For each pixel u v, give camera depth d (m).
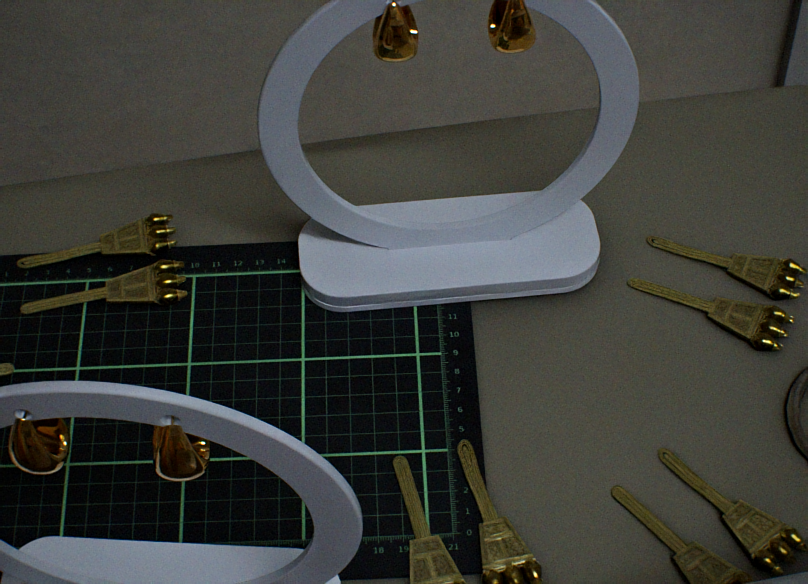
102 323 0.668
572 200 0.663
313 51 0.579
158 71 0.815
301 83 0.592
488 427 0.634
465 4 0.815
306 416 0.635
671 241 0.695
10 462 0.622
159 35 0.795
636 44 0.859
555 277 0.666
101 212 0.713
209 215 0.710
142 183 0.724
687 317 0.669
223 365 0.652
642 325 0.666
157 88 0.825
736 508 0.603
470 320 0.666
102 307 0.673
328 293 0.662
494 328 0.666
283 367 0.651
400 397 0.641
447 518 0.604
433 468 0.619
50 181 0.730
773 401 0.640
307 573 0.534
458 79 0.858
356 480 0.615
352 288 0.663
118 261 0.690
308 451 0.463
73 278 0.684
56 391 0.437
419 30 0.824
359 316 0.668
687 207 0.710
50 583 0.554
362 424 0.633
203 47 0.807
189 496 0.611
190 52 0.808
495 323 0.668
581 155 0.643
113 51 0.798
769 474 0.617
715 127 0.743
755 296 0.676
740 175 0.723
